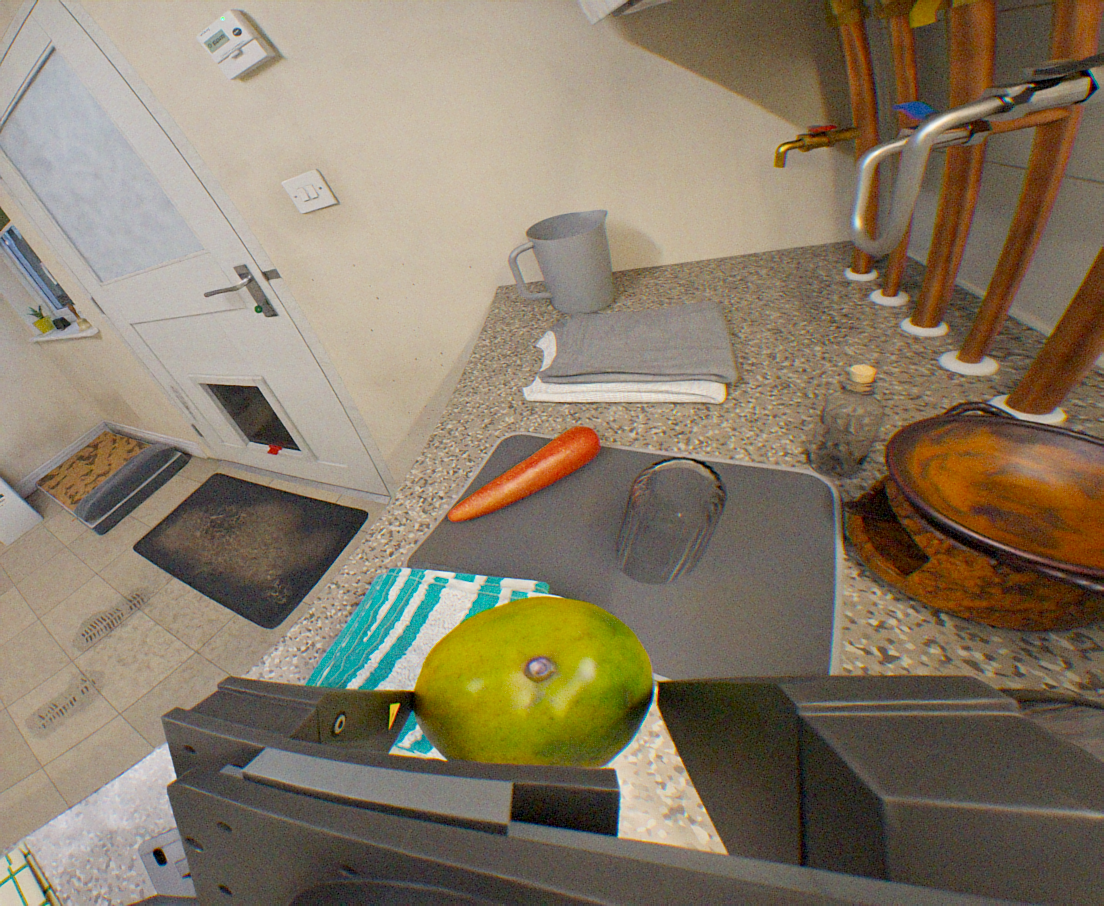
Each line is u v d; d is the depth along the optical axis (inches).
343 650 8.50
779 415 6.07
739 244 11.81
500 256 24.01
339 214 30.69
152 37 29.50
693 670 3.10
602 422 11.76
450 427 16.73
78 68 36.75
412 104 21.65
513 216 21.82
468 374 19.27
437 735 2.66
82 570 63.00
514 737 1.98
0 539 78.33
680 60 9.49
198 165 36.43
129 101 36.03
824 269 7.22
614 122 14.15
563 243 16.29
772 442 5.76
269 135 29.89
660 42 9.67
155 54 30.60
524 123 17.88
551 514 9.95
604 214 15.90
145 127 37.13
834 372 5.10
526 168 19.46
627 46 11.05
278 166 31.33
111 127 40.71
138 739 28.38
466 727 2.42
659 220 15.12
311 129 27.38
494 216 22.72
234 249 40.68
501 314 22.20
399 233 28.31
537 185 19.59
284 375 49.12
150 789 6.36
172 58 29.97
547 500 10.52
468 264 26.02
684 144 11.85
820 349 5.93
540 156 18.42
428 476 14.90
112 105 37.66
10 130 52.61
